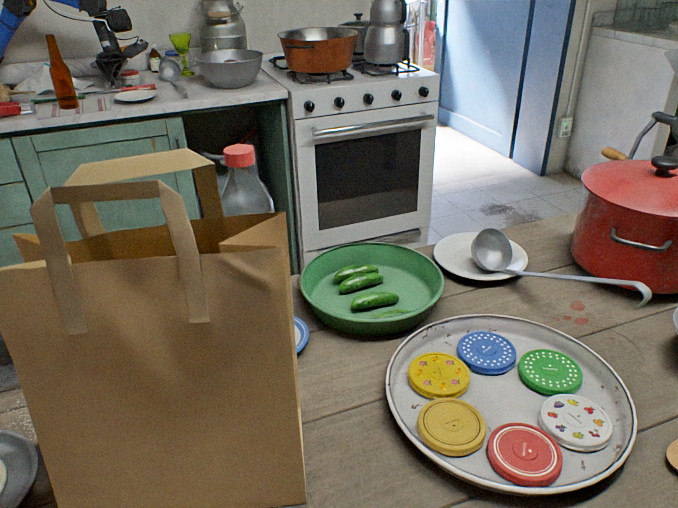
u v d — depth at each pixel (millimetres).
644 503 580
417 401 713
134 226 1981
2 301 457
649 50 2693
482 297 912
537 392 722
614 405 696
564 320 854
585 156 3229
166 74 2104
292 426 547
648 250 802
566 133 3255
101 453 537
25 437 677
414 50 4376
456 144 3918
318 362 783
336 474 620
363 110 2074
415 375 737
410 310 856
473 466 624
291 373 521
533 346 801
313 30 2123
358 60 2283
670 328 830
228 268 467
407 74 2100
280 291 485
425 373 740
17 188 1771
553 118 3194
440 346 806
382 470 623
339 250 984
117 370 501
